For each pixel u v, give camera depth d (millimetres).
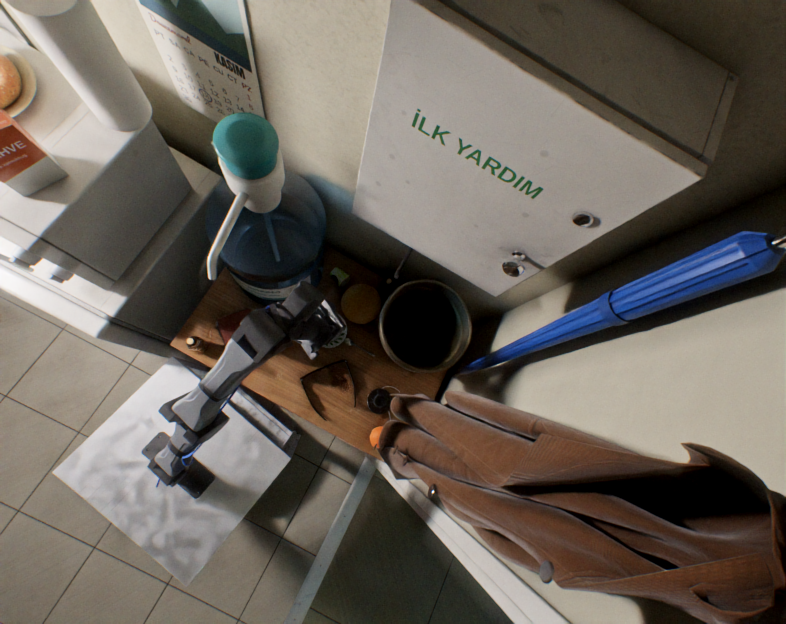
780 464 286
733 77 347
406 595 1642
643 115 317
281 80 639
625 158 331
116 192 771
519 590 441
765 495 205
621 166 339
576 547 292
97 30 581
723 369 363
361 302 1058
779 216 395
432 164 455
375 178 537
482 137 385
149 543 928
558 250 481
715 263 357
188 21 621
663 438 382
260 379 1032
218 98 769
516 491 347
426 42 326
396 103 400
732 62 343
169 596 1493
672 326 446
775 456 291
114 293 921
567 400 557
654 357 446
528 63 309
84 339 1642
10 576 1425
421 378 1113
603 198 378
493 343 962
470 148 405
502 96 336
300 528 1626
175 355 1368
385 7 447
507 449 376
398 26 326
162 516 945
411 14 312
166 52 722
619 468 228
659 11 336
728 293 401
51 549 1463
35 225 672
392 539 1682
